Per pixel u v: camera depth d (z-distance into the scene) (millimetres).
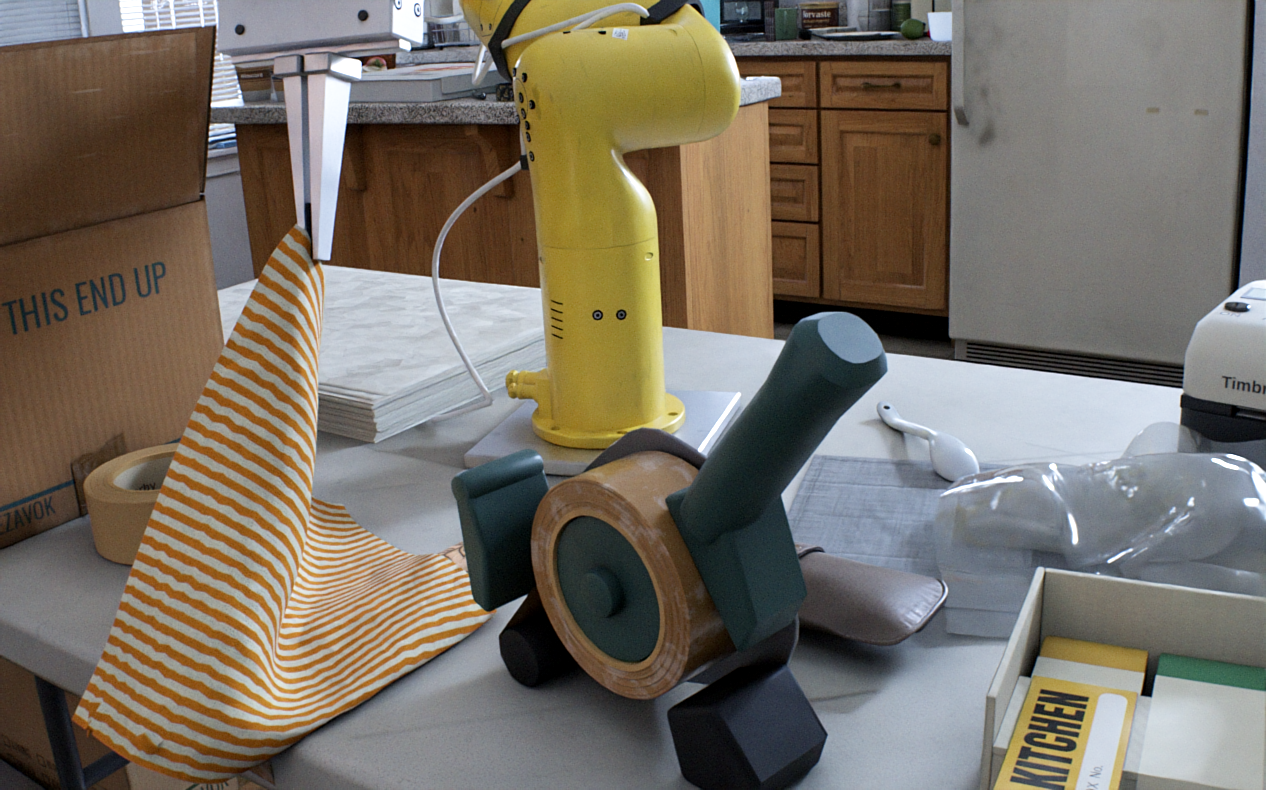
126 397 932
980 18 3168
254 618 632
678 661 559
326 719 627
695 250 2208
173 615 628
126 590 658
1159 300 3116
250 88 2623
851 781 564
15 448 859
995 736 485
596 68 892
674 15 973
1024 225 3261
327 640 699
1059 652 543
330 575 794
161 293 948
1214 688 504
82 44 837
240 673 617
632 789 569
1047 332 3307
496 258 2416
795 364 468
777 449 491
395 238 2560
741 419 503
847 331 472
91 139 868
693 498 533
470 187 2408
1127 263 3136
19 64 802
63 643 731
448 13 4723
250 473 661
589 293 938
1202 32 2875
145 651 627
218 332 999
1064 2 3038
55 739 1157
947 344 3732
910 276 3670
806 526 831
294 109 689
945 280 3621
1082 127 3103
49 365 874
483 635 716
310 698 649
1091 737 477
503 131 2298
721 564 537
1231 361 843
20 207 835
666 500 555
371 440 1039
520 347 1184
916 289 3668
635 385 966
